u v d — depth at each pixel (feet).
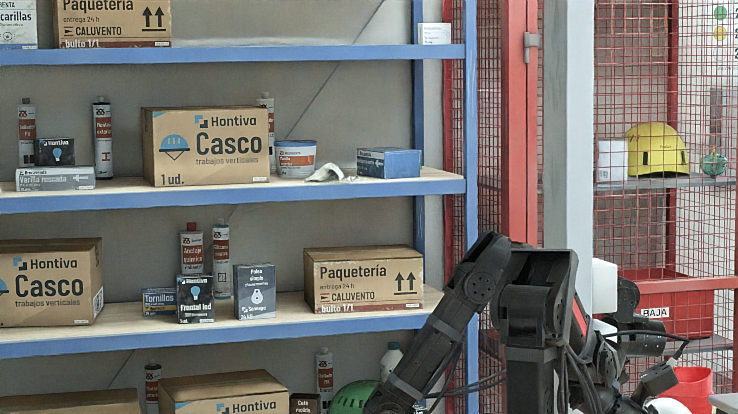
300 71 12.707
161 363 12.652
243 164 11.352
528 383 5.409
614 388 6.252
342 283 11.622
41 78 12.067
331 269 11.590
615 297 6.740
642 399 6.240
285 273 12.885
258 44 12.569
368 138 12.962
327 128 12.840
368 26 12.840
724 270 14.189
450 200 13.105
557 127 6.652
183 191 10.858
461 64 13.137
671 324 12.576
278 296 12.506
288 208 12.822
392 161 11.601
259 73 12.602
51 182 10.997
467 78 11.386
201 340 11.034
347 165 12.935
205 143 11.235
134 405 11.518
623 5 13.417
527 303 5.353
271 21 12.579
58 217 12.243
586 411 6.229
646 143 12.611
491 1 13.150
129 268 12.471
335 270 11.597
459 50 11.366
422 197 12.992
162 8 11.407
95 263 11.495
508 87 11.322
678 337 6.245
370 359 13.217
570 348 5.484
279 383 11.821
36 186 10.981
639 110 13.715
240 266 11.396
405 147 13.074
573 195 6.591
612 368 6.150
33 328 11.175
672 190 13.753
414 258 11.716
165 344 10.956
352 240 13.031
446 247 13.151
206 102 12.496
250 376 12.096
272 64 12.627
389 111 12.990
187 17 12.362
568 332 5.401
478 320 12.399
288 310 11.809
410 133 13.073
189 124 11.182
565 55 6.517
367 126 12.946
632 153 12.688
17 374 12.298
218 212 12.641
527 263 5.660
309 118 12.781
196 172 11.243
